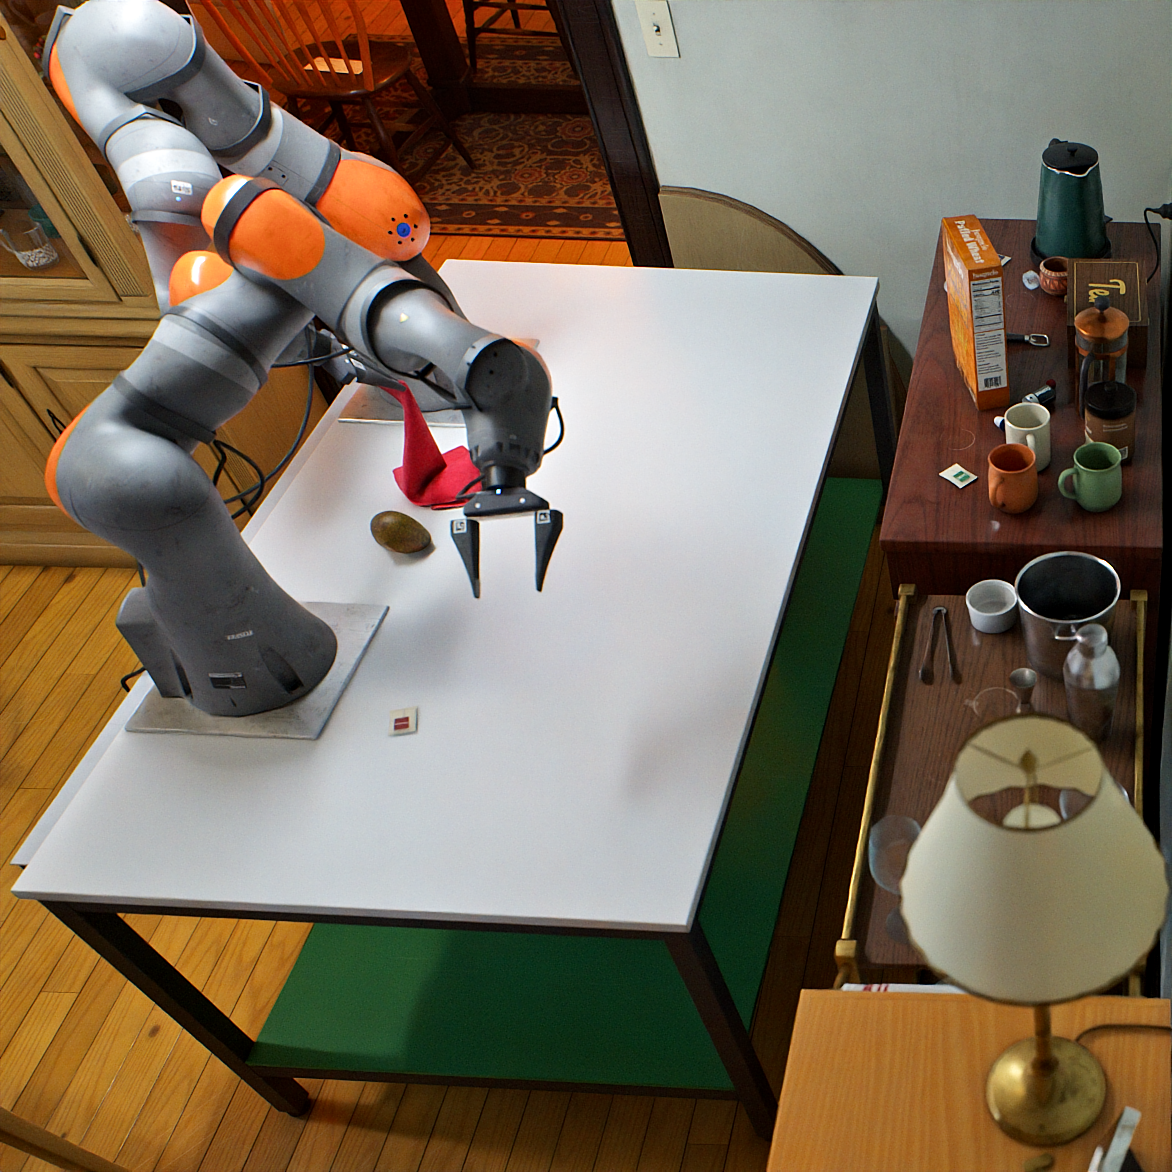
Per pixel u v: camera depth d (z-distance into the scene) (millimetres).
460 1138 2514
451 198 4706
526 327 2814
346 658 2185
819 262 3164
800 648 3017
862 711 3214
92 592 3427
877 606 3444
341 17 5655
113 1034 2638
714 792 2034
